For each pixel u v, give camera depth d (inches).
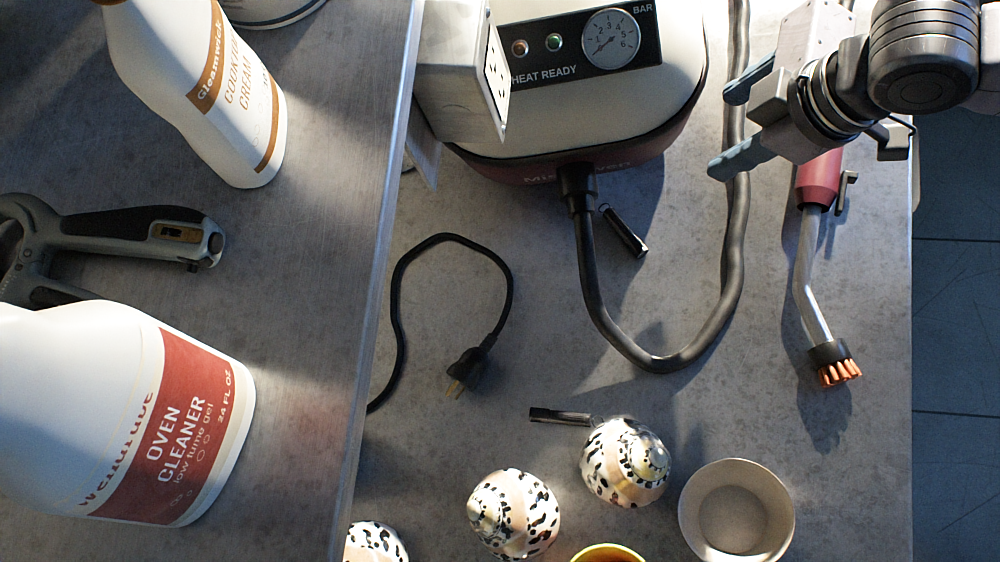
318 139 22.29
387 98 22.28
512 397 38.41
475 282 40.03
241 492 20.28
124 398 16.12
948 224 72.70
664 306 38.37
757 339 37.38
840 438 35.88
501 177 37.92
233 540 20.03
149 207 21.40
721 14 41.43
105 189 22.89
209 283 21.75
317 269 21.40
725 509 35.73
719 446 36.53
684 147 40.07
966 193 73.11
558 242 39.88
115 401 15.98
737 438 36.50
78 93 23.77
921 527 67.34
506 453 37.84
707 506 35.87
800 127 29.21
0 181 23.45
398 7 22.89
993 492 67.18
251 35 23.38
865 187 38.30
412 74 23.04
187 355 17.80
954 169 73.76
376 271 21.24
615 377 37.92
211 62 18.48
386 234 21.76
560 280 39.41
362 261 21.26
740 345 37.43
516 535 34.94
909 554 34.44
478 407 38.54
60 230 21.69
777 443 36.20
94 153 23.22
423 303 40.17
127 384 16.13
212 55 18.51
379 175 21.77
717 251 38.61
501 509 34.88
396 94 22.27
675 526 36.01
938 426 68.94
